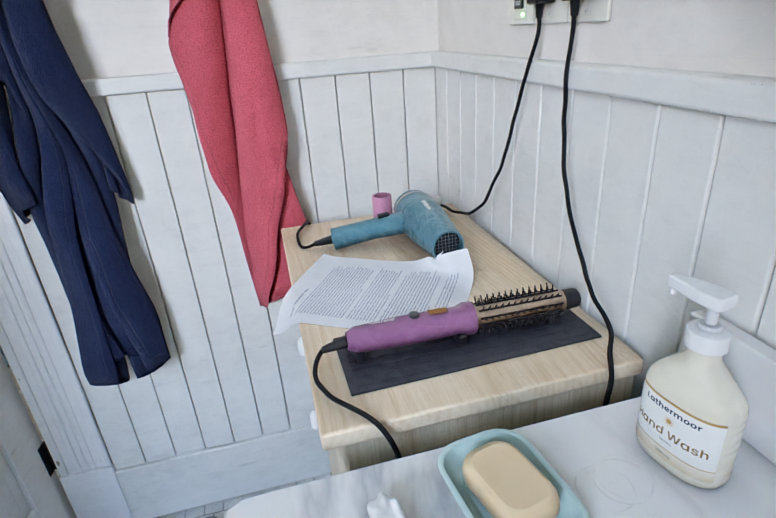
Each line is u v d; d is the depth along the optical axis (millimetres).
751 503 401
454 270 813
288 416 1436
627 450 457
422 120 1191
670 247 549
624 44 582
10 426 1153
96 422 1278
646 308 602
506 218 926
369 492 434
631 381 617
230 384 1333
